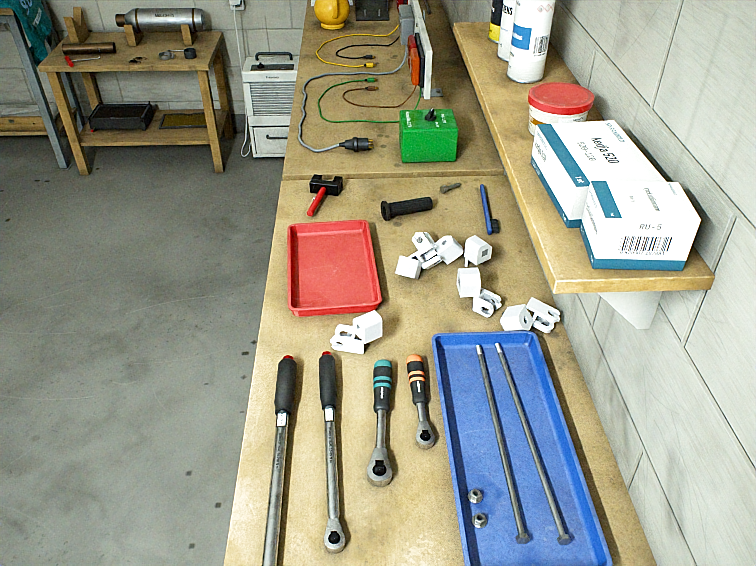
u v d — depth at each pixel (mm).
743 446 707
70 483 2082
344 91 2208
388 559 932
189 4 3514
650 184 771
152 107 3859
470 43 1345
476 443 1081
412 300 1368
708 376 772
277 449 1049
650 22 898
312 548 946
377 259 1479
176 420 2271
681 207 732
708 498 782
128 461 2143
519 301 1363
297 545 949
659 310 890
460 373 1203
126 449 2179
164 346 2553
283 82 3468
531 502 997
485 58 1280
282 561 931
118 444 2195
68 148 3823
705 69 762
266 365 1226
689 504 828
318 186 1683
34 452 2175
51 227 3194
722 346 740
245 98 3489
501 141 1011
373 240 1537
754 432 687
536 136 923
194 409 2307
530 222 847
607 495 1010
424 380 1170
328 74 2313
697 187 784
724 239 730
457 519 979
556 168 851
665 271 757
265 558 912
